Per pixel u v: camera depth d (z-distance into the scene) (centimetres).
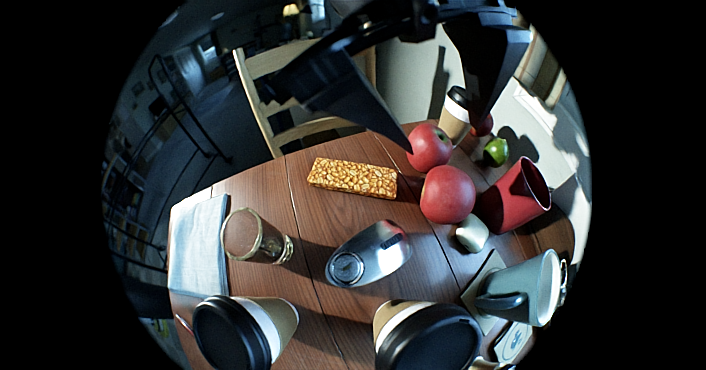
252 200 20.6
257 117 38.8
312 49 5.8
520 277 6.7
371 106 6.0
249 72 28.6
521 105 18.2
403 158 23.4
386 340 5.3
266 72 31.4
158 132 163.7
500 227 14.3
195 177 120.9
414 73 52.4
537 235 12.5
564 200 7.0
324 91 5.2
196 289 12.5
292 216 19.2
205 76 364.1
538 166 18.4
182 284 12.2
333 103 5.6
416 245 16.7
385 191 19.0
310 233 18.1
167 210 100.1
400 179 21.5
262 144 135.1
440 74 40.4
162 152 168.2
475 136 26.7
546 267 5.4
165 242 80.9
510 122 23.8
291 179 22.2
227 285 14.0
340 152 24.4
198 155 139.6
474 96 6.9
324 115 95.6
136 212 89.9
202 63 313.9
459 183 12.9
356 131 117.5
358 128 115.5
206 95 286.0
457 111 17.3
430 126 17.7
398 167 22.5
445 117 20.1
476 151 24.3
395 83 68.3
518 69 9.2
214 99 240.3
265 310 7.9
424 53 41.2
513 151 25.8
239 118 168.8
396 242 11.9
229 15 178.6
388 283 14.8
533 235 13.3
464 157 23.5
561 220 7.2
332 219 18.9
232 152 133.7
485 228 14.7
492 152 19.0
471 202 12.8
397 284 14.6
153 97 127.7
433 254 15.9
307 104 5.6
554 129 10.4
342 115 6.3
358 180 19.9
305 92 5.7
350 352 10.6
